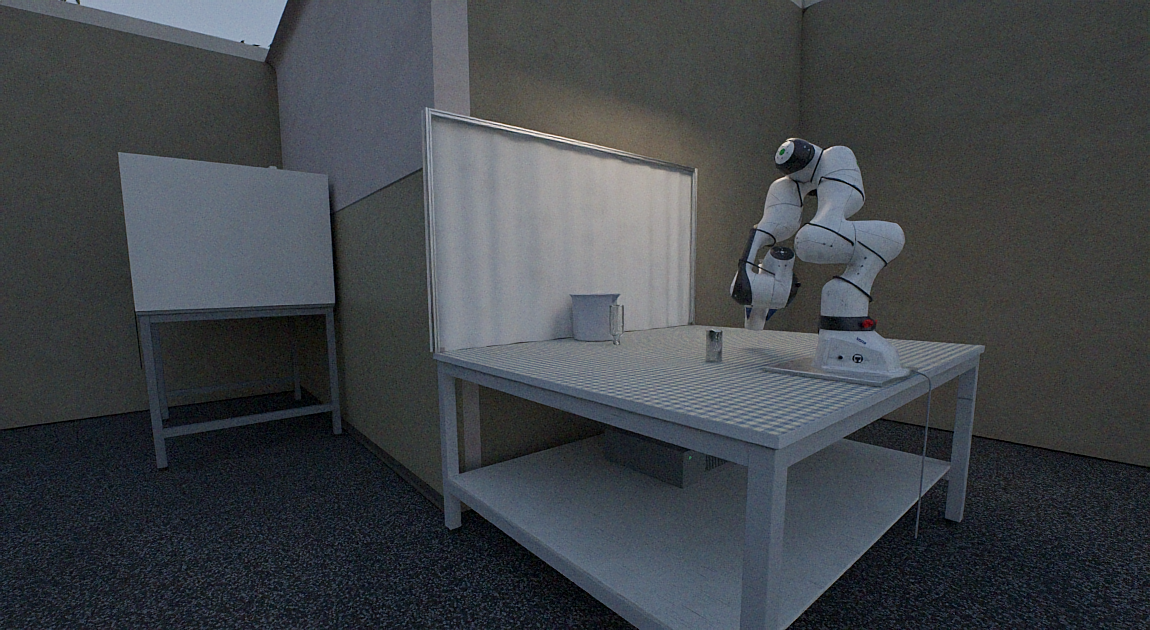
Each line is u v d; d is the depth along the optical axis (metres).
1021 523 1.807
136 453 2.768
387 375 2.420
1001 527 1.782
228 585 1.517
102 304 3.522
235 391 4.115
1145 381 2.264
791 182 1.437
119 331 3.597
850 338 1.199
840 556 1.225
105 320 3.540
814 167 1.335
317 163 3.185
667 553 1.263
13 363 3.255
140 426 3.326
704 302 2.909
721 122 2.860
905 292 3.032
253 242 2.649
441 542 1.775
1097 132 2.313
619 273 2.361
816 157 1.332
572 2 2.099
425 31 1.764
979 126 2.666
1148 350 2.248
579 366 1.432
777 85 3.224
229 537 1.815
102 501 2.131
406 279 2.109
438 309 1.791
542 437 2.218
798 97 3.417
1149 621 1.266
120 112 3.480
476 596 1.460
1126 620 1.273
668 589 1.112
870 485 1.647
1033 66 2.468
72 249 3.391
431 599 1.447
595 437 2.237
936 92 2.805
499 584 1.518
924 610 1.344
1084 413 2.440
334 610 1.398
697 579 1.147
